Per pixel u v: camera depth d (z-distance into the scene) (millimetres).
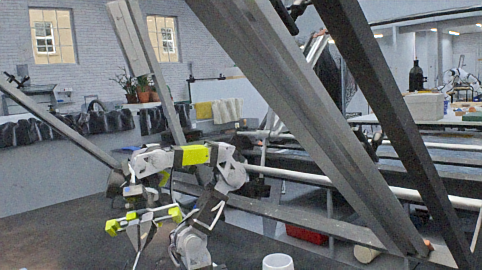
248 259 1120
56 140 3068
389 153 1989
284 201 2937
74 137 1723
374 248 974
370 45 402
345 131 574
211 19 460
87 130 3146
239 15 452
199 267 927
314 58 2987
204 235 923
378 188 678
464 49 16641
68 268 1151
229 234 1315
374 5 13506
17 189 2882
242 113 4517
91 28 11389
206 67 14573
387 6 13168
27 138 2899
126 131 3492
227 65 15330
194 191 1553
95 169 3312
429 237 2120
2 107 9843
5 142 2762
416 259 890
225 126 4353
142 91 7052
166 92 1717
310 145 625
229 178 927
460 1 11409
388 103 448
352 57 410
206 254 930
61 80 10886
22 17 10003
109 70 11876
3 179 2806
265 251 1163
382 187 675
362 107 11447
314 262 1073
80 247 1308
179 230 936
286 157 2342
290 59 477
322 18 383
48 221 1610
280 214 1205
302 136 611
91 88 11517
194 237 911
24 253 1282
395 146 520
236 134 2624
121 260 1182
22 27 10029
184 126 3898
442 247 974
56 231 1482
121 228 819
